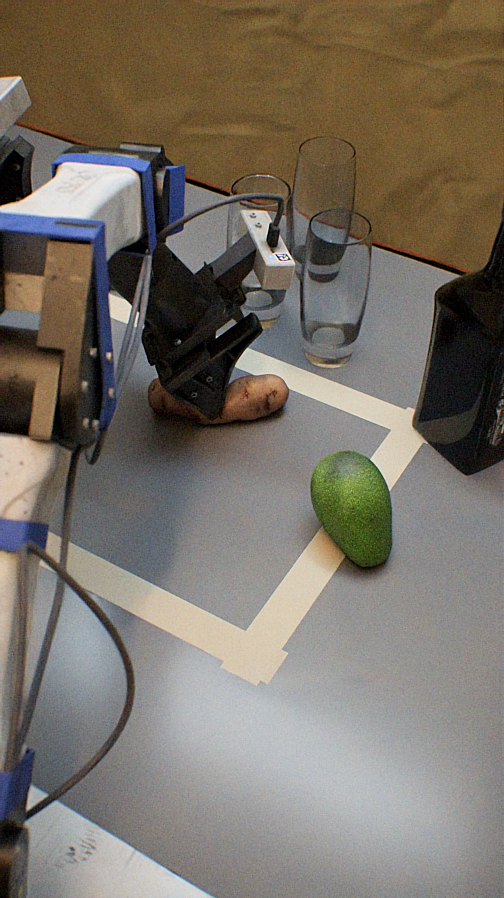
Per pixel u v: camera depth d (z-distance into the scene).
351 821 0.717
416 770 0.745
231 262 0.882
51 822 0.704
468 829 0.715
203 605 0.844
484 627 0.834
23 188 0.913
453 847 0.706
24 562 0.556
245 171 1.251
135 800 0.725
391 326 1.106
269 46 1.127
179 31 1.180
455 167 1.103
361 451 0.972
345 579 0.865
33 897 0.668
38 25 1.280
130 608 0.840
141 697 0.783
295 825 0.714
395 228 1.188
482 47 1.008
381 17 1.038
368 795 0.731
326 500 0.848
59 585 0.607
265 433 0.987
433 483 0.945
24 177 0.908
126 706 0.637
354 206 1.196
